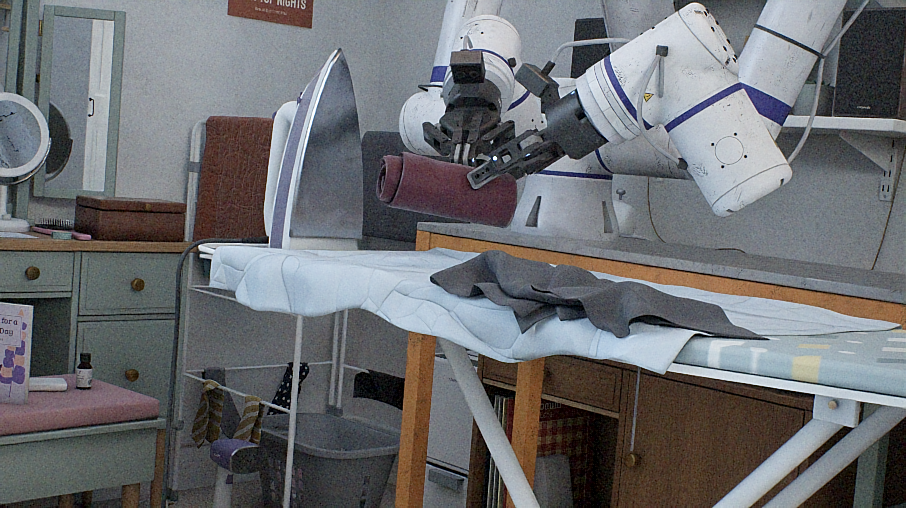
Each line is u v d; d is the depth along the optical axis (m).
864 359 1.030
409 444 2.413
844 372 1.005
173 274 3.064
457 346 1.526
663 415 2.605
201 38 3.555
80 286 2.908
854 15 1.555
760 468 1.142
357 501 3.348
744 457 2.460
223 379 3.631
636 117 1.463
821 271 1.911
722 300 1.430
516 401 2.622
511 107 1.844
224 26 3.600
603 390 2.721
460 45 1.809
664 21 1.454
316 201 1.705
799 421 2.371
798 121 2.591
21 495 2.453
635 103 1.452
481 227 2.386
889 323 1.295
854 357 1.037
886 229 2.725
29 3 3.123
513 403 2.997
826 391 1.016
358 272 1.374
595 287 1.167
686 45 1.419
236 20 3.625
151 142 3.485
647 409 2.636
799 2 1.525
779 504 1.251
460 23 1.971
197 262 3.625
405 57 3.905
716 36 1.423
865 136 2.632
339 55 1.704
